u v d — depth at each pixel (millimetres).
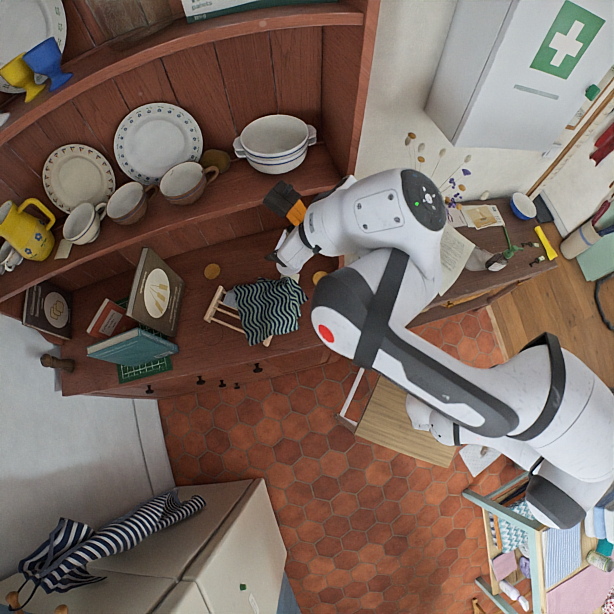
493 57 308
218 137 540
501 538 928
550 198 1960
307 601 1121
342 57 330
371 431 845
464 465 1407
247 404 1573
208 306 862
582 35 218
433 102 542
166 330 770
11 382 564
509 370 214
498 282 940
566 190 1731
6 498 384
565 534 579
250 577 670
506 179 954
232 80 416
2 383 524
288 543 1283
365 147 708
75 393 762
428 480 1393
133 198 527
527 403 193
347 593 1139
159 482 1248
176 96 409
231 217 827
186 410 1557
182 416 1544
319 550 1264
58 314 776
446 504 1329
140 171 508
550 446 188
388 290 262
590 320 1676
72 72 213
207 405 1569
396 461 1445
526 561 884
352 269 286
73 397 867
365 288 263
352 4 227
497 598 837
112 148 456
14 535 349
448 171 867
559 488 205
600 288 1772
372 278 274
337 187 383
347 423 1066
